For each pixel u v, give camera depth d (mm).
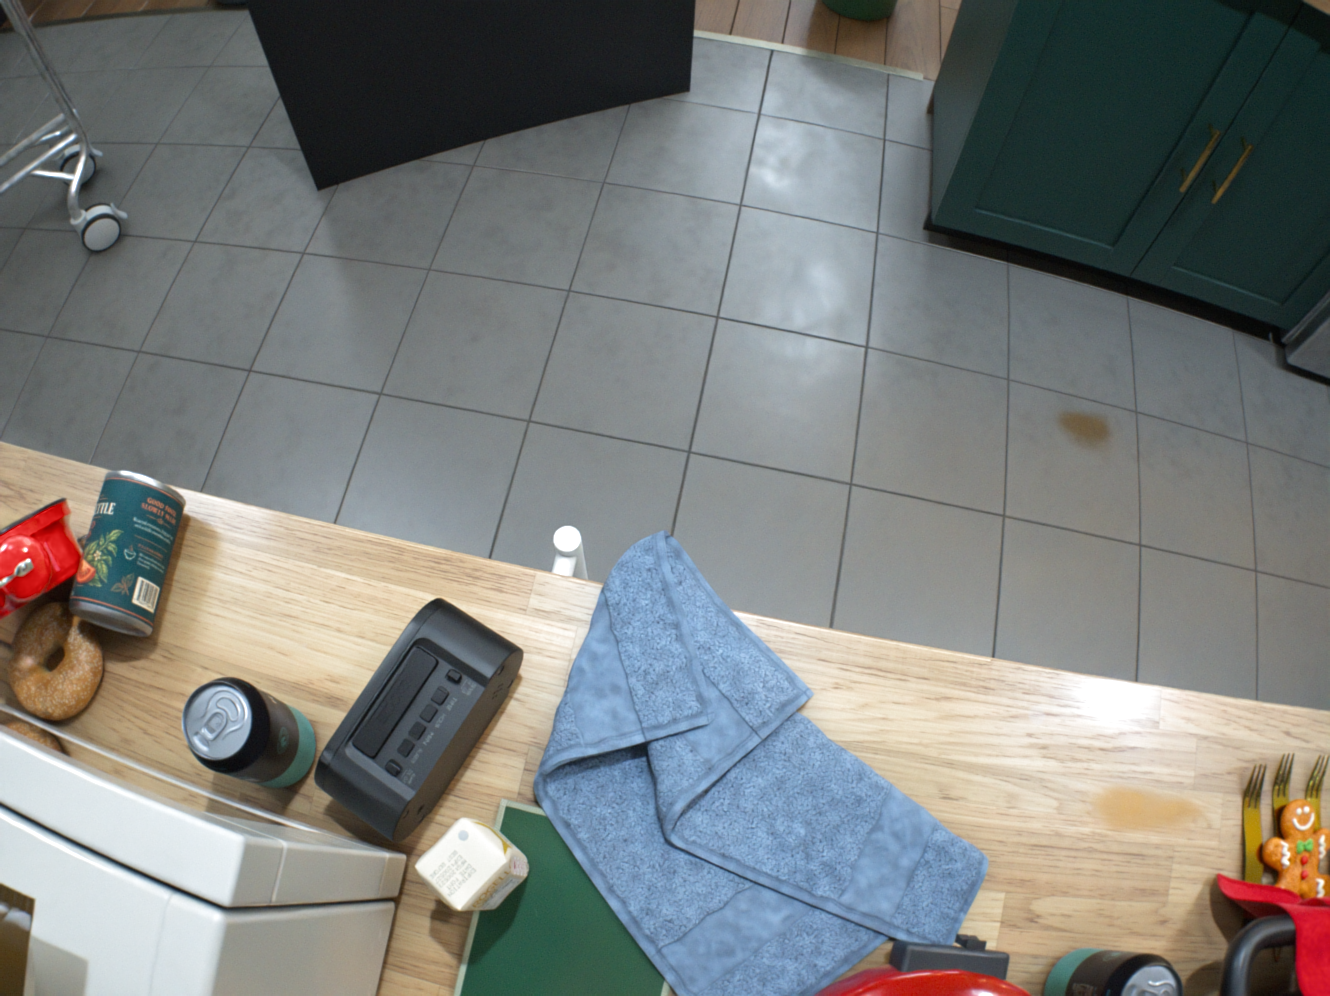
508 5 1637
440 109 1830
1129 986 417
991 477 1654
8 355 1744
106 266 1836
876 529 1611
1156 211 1551
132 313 1782
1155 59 1243
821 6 2190
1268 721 575
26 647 557
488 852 447
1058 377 1745
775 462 1658
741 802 552
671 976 508
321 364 1728
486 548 1586
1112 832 548
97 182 1946
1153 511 1633
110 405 1692
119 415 1682
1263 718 576
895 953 493
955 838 535
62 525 555
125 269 1831
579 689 569
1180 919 520
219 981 278
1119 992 417
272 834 349
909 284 1822
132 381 1714
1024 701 585
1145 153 1439
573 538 727
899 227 1882
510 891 511
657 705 558
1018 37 1295
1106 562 1591
